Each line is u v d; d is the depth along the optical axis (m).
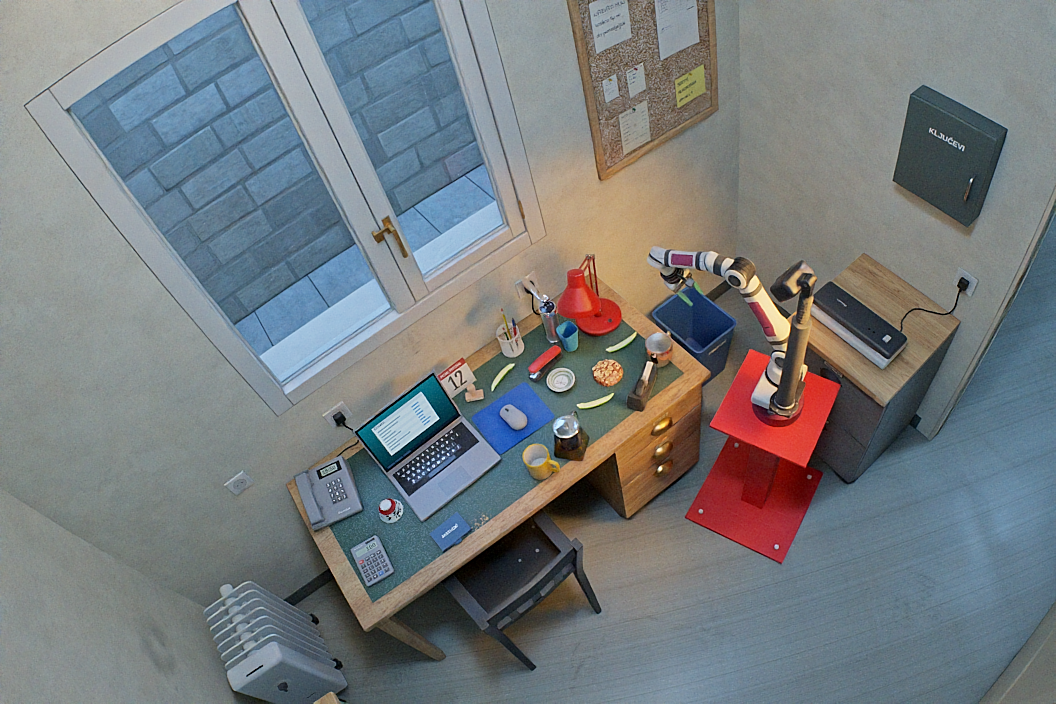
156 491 1.962
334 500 2.166
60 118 1.178
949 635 2.088
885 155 1.966
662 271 1.959
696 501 2.680
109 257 1.441
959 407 2.614
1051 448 2.368
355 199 1.779
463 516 2.075
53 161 1.222
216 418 1.942
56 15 1.045
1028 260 1.663
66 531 1.812
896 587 2.262
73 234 1.349
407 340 2.225
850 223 2.315
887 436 2.405
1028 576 2.107
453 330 2.326
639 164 2.343
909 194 1.970
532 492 2.073
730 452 2.771
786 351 1.656
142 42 1.193
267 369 1.998
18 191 1.207
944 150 1.647
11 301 1.335
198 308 1.682
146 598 2.047
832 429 2.377
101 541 1.936
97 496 1.826
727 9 2.090
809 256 2.652
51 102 1.145
